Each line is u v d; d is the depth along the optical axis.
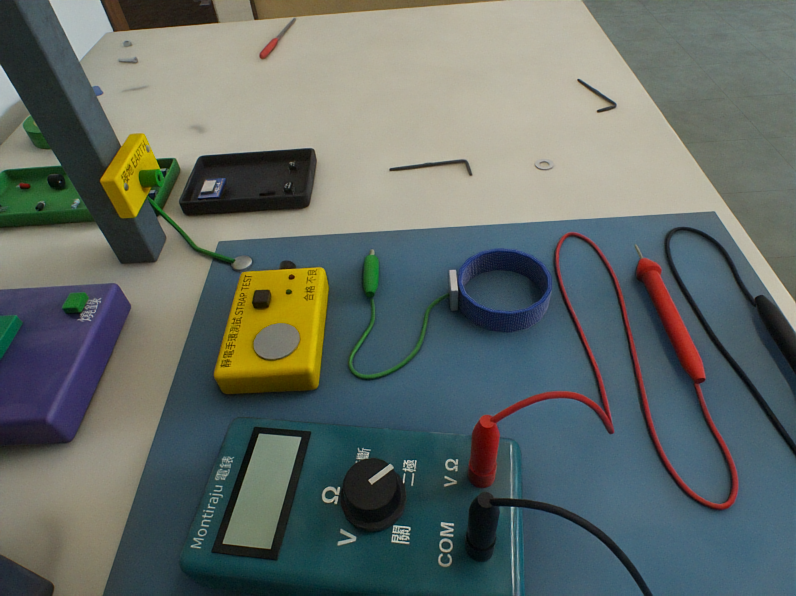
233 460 0.261
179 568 0.259
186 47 0.715
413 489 0.245
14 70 0.307
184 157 0.523
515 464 0.250
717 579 0.239
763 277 0.364
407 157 0.495
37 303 0.352
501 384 0.318
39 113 0.326
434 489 0.244
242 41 0.716
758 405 0.296
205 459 0.298
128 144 0.373
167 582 0.255
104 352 0.342
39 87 0.314
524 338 0.340
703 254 0.380
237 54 0.687
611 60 0.602
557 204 0.433
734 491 0.262
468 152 0.494
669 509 0.262
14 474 0.301
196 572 0.230
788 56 2.256
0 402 0.299
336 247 0.412
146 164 0.385
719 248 0.380
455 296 0.349
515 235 0.407
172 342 0.361
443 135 0.517
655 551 0.249
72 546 0.272
